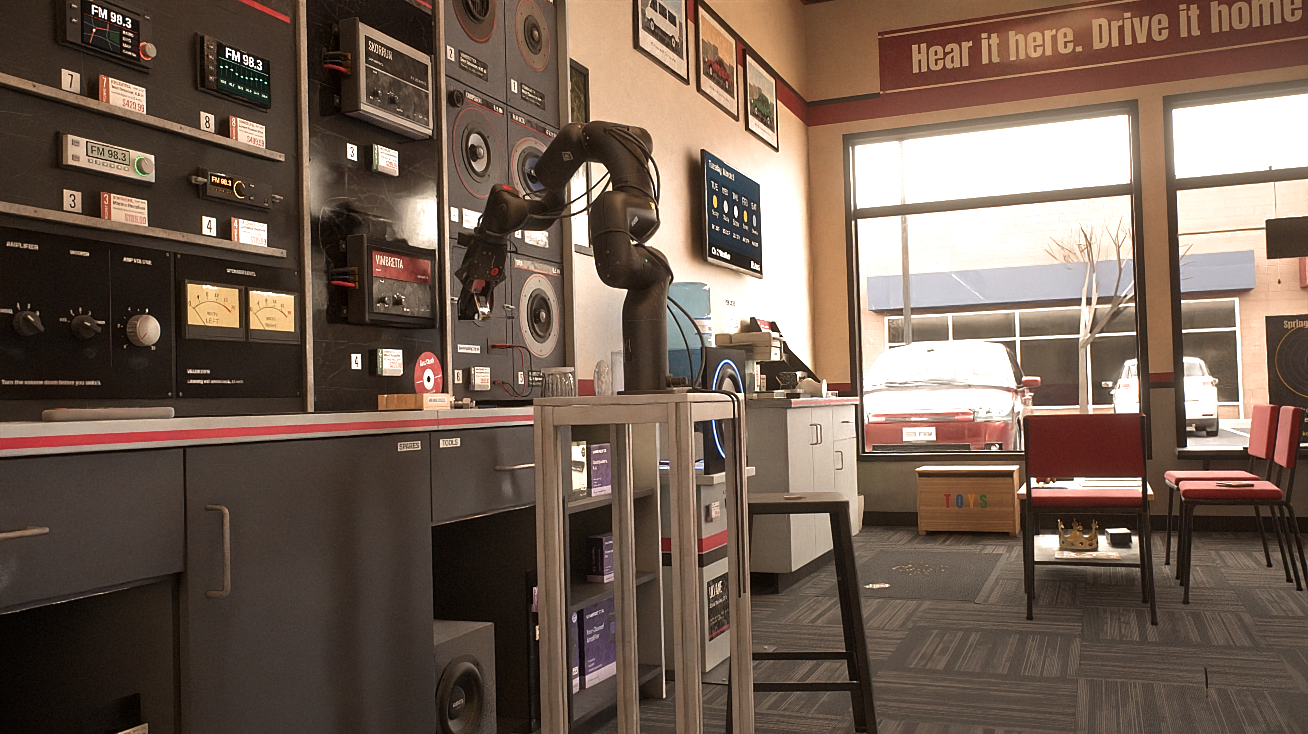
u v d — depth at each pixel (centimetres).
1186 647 378.7
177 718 159.3
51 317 175.9
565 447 273.2
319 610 185.9
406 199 268.8
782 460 503.0
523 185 323.6
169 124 198.0
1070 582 513.0
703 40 569.6
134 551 150.9
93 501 145.1
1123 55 700.6
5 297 168.6
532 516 279.8
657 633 333.2
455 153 290.0
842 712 312.3
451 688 236.6
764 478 506.1
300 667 181.0
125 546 149.6
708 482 352.8
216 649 164.1
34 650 169.8
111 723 154.7
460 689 243.4
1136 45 697.9
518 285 319.3
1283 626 407.3
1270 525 665.8
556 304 341.1
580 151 241.7
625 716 250.1
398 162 266.2
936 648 387.6
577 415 208.4
